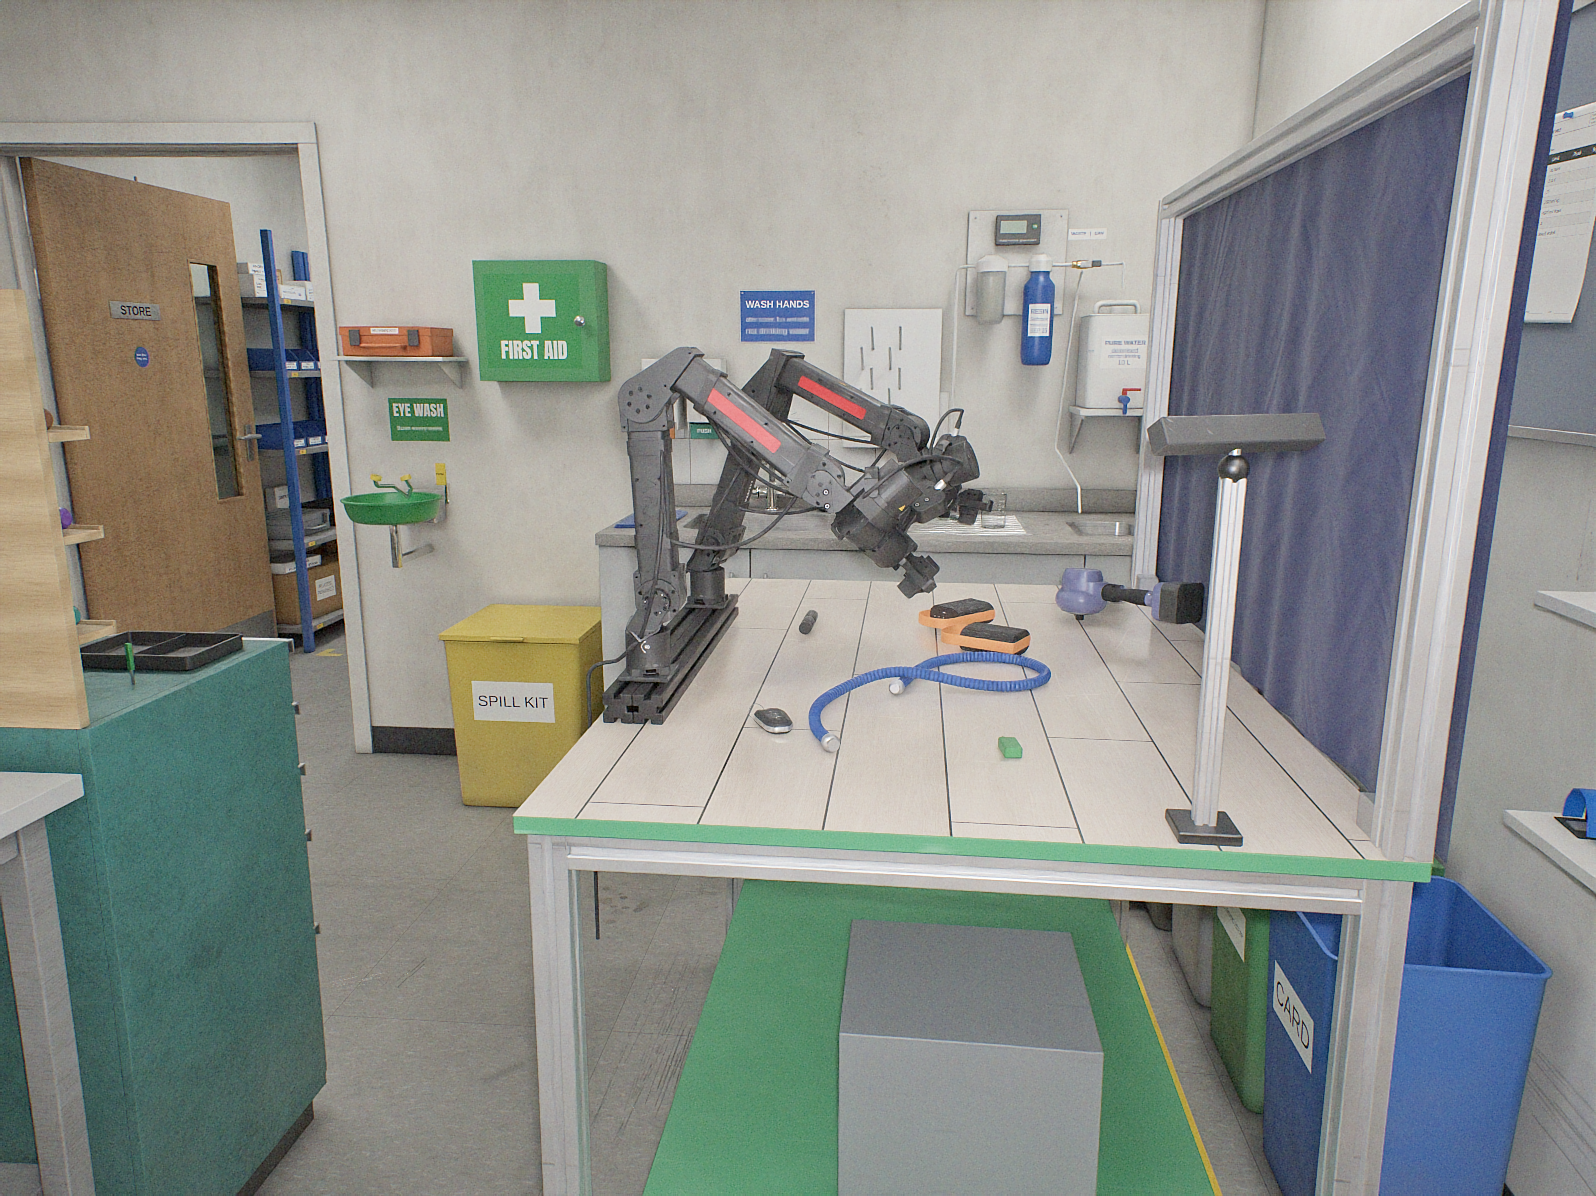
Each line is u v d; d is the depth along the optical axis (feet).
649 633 4.775
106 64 11.360
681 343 11.321
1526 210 3.033
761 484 11.535
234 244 15.627
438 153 11.183
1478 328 3.089
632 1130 6.536
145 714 5.044
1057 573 9.496
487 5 10.833
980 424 11.167
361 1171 6.242
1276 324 5.052
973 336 10.992
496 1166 6.264
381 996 7.900
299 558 16.628
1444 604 3.250
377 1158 6.338
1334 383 4.322
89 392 13.012
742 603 6.890
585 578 11.977
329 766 12.278
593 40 10.793
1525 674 5.606
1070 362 10.945
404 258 11.446
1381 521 3.876
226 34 11.166
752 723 4.639
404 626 12.327
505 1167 6.255
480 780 11.091
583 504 11.801
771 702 4.920
